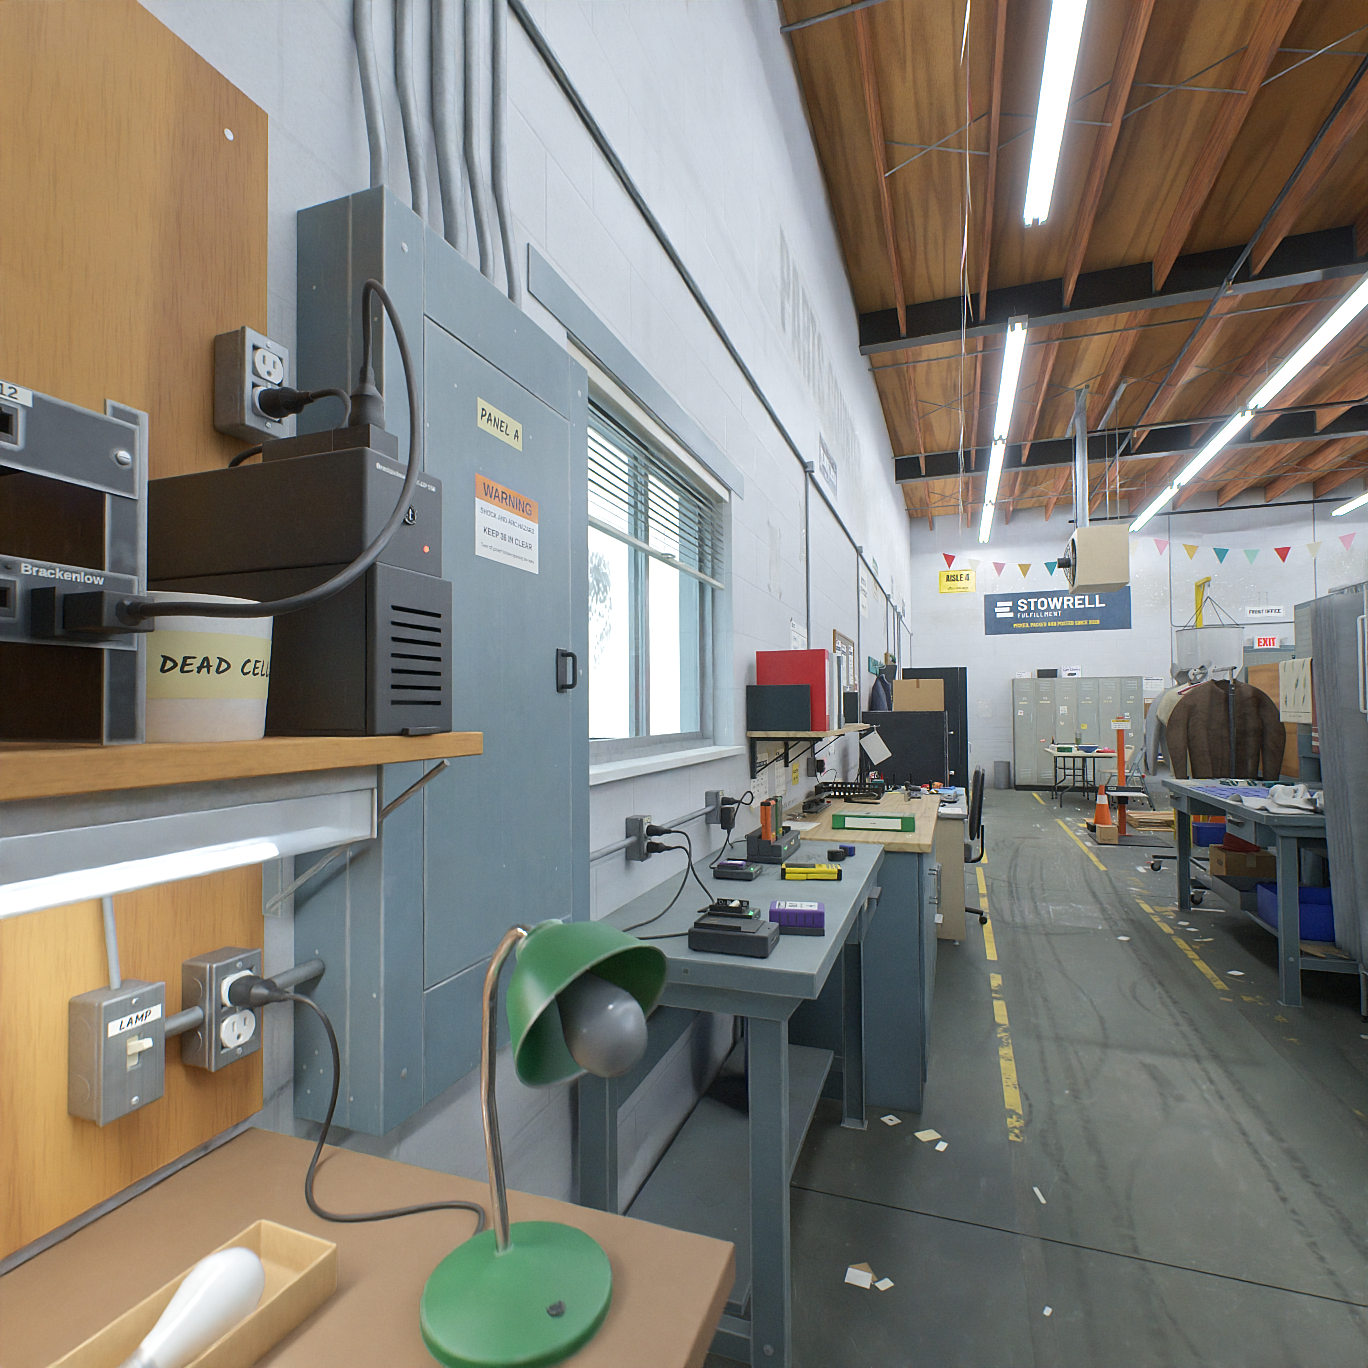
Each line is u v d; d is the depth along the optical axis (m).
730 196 2.709
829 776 4.612
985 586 12.989
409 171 1.054
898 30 3.771
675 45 2.183
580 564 1.300
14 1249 0.605
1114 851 7.097
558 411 1.235
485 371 1.043
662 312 2.052
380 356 0.858
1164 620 12.074
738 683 2.714
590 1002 0.500
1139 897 5.374
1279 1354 1.579
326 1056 0.865
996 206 5.100
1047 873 6.176
